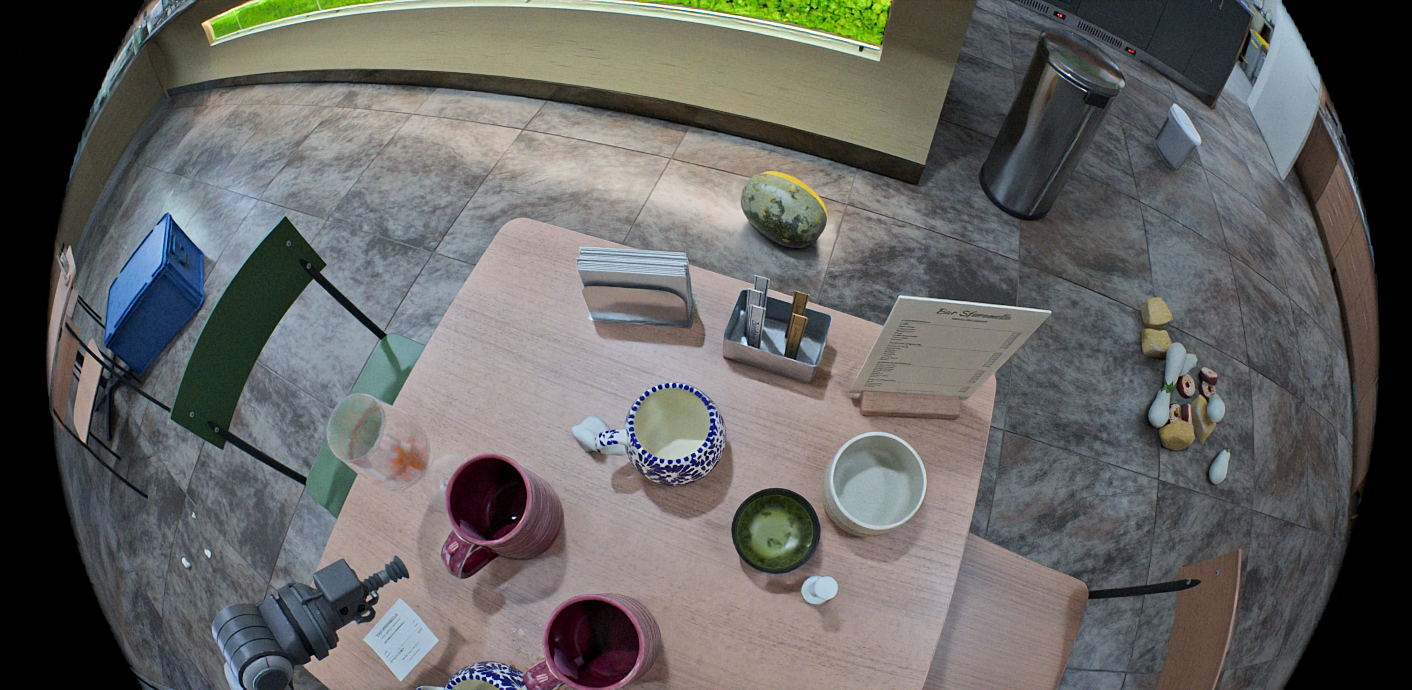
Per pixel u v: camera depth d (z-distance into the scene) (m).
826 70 1.611
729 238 1.673
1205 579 0.516
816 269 1.621
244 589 1.148
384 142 1.948
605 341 0.677
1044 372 1.464
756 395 0.644
